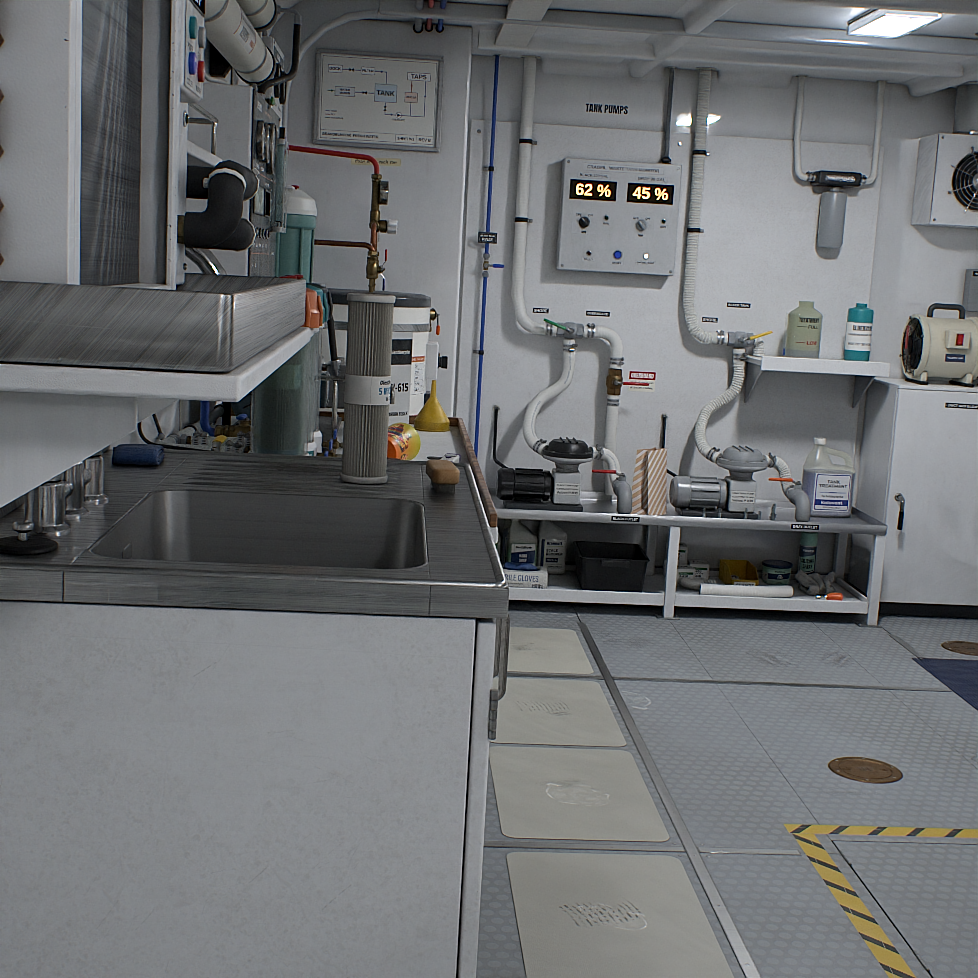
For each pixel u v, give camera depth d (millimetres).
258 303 806
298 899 1361
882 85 5115
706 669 4333
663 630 4779
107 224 887
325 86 4435
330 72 4429
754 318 5255
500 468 5029
